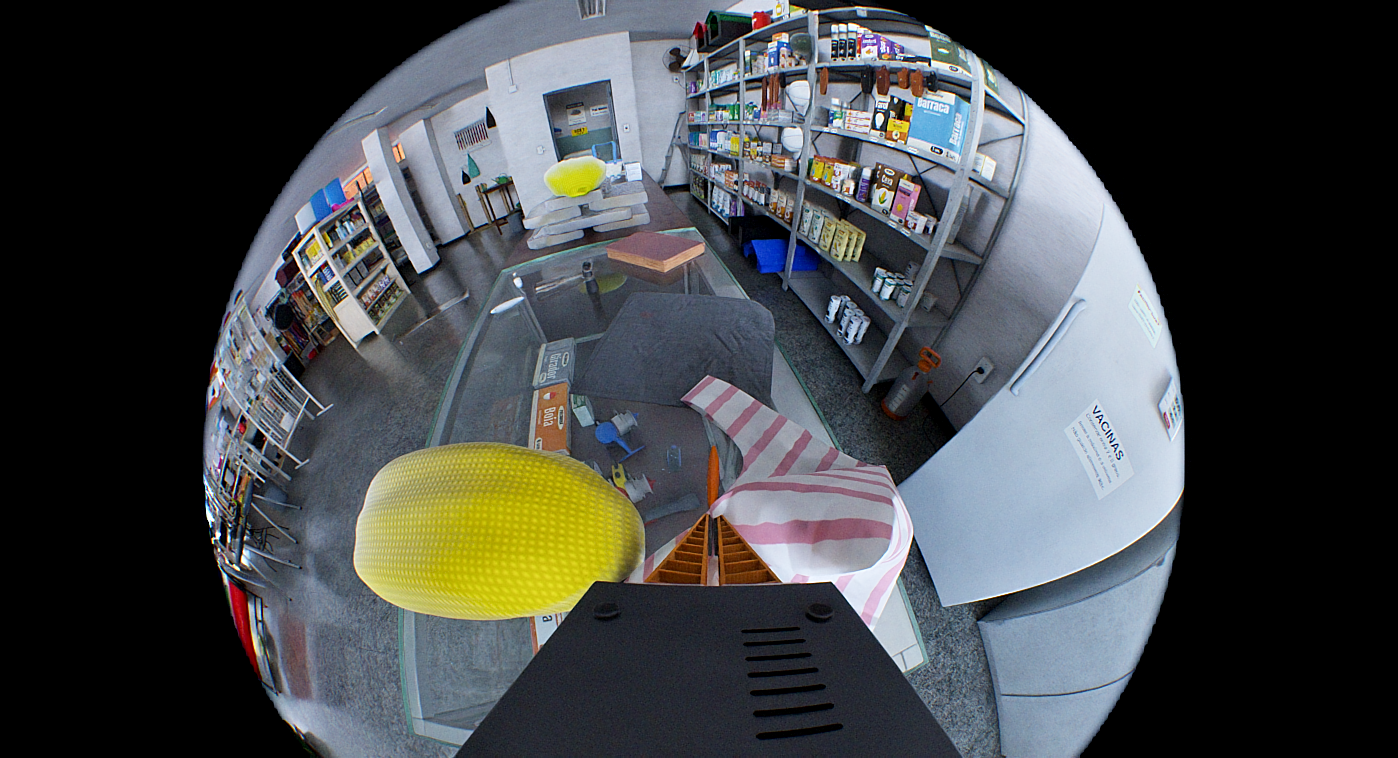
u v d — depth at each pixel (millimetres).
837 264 1419
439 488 170
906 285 1142
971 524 753
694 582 104
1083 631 334
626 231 703
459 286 2747
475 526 161
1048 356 405
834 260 1431
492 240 3674
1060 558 411
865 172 949
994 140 398
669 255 524
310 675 576
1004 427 591
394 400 1752
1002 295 811
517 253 707
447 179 3234
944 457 849
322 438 1639
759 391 361
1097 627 276
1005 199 556
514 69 1416
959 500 801
